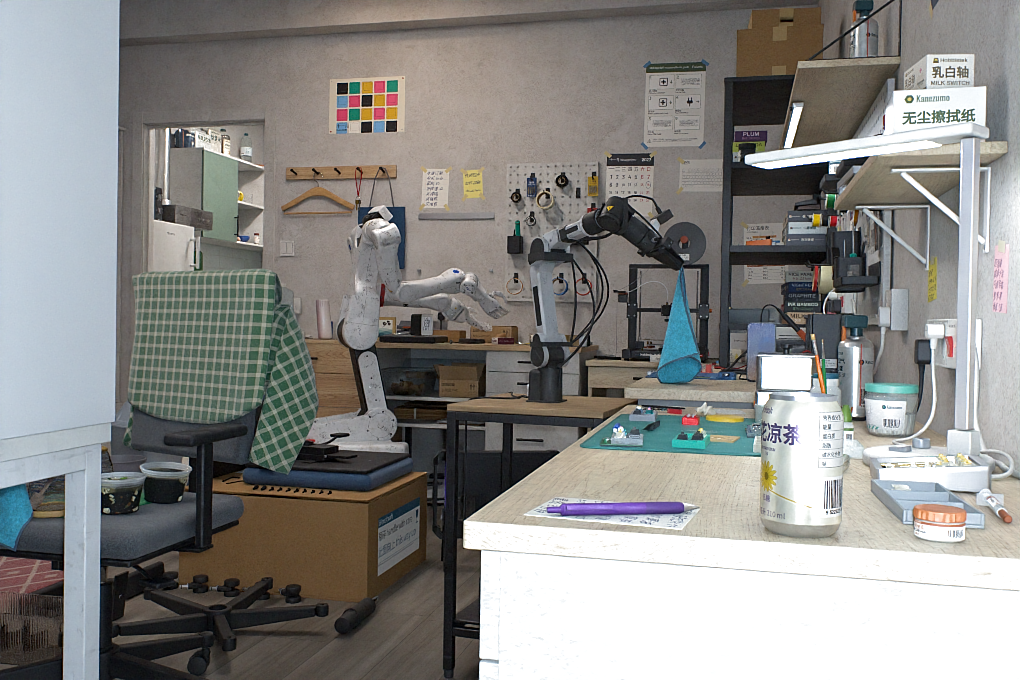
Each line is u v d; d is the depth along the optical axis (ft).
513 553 2.708
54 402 4.475
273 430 7.431
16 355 4.227
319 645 8.772
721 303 11.316
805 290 12.393
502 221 16.608
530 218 16.405
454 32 16.782
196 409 7.735
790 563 2.488
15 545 6.531
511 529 2.668
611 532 2.601
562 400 8.436
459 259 16.802
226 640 8.149
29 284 4.298
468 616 8.114
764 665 2.545
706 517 2.807
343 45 17.288
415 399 15.173
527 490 3.206
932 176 4.800
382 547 10.493
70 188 4.555
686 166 15.840
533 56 16.446
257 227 25.634
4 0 4.115
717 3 15.345
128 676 7.106
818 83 7.660
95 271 4.750
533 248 8.407
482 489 11.630
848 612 2.492
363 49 17.196
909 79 4.480
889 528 2.696
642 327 16.043
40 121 4.346
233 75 17.824
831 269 10.350
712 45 15.721
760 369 5.795
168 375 7.978
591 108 16.213
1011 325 4.027
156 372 8.071
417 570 11.457
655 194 15.969
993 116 4.387
